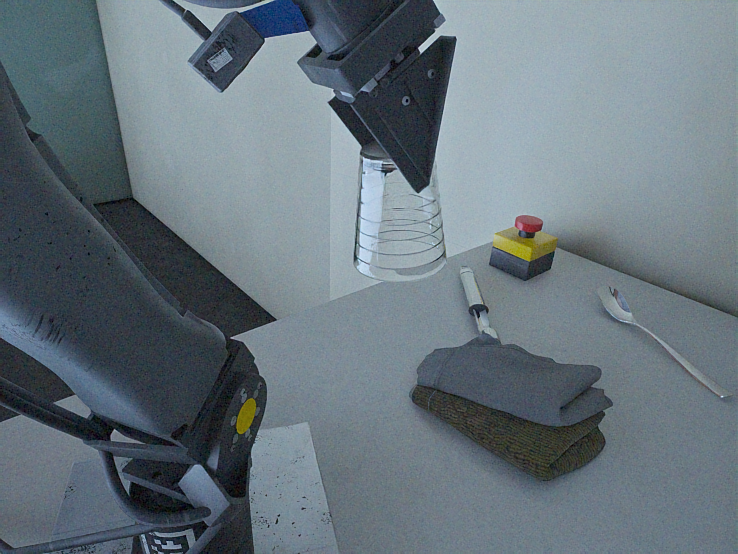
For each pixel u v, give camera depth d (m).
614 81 0.733
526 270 0.718
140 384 0.213
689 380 0.537
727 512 0.392
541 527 0.374
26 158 0.145
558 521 0.379
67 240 0.164
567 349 0.579
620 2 0.699
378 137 0.326
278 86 1.435
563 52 0.779
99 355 0.189
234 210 1.911
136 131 2.597
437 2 0.935
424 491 0.398
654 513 0.388
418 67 0.318
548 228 0.885
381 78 0.313
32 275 0.155
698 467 0.431
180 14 0.294
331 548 0.335
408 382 0.515
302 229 1.553
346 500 0.387
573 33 0.760
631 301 0.686
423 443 0.442
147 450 0.253
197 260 2.340
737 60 0.617
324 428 0.454
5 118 0.136
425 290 0.690
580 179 0.814
